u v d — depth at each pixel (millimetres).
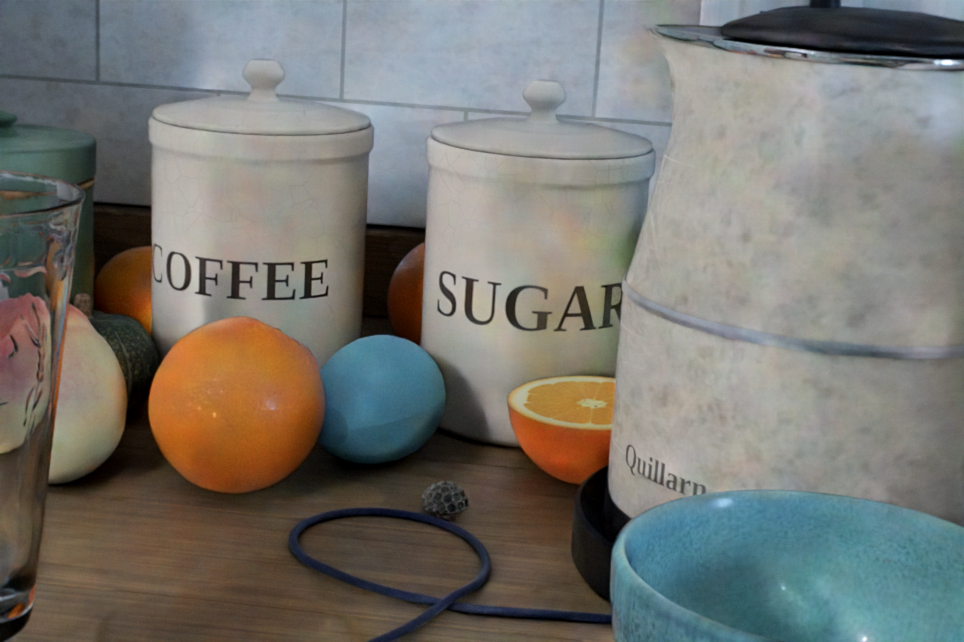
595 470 730
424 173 1015
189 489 725
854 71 565
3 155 807
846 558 544
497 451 797
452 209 788
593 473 707
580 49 984
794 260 574
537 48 987
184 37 1013
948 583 524
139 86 1025
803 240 572
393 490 738
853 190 568
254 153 783
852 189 568
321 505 715
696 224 598
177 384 691
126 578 629
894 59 562
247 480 700
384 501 724
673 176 616
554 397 760
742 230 583
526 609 614
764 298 578
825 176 570
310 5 998
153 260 834
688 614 446
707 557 540
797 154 573
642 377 622
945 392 578
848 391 573
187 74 1019
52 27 1023
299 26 1002
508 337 785
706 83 606
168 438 696
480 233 779
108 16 1016
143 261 902
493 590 638
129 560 646
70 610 600
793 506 544
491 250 778
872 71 564
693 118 610
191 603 611
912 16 599
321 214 805
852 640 542
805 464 582
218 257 800
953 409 582
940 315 573
